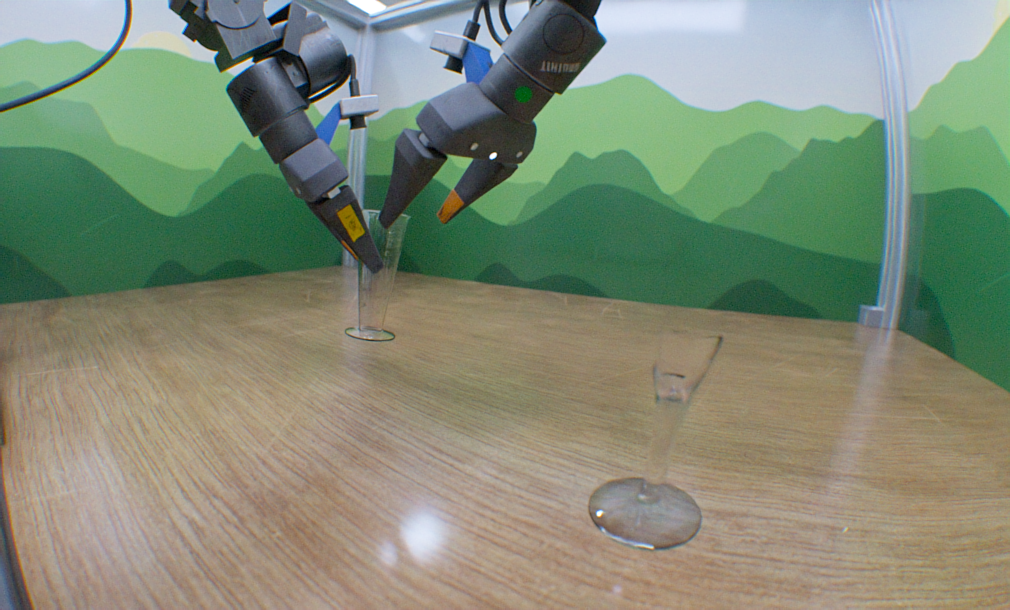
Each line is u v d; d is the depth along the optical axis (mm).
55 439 163
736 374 388
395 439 268
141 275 612
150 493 156
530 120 281
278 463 218
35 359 253
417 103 1024
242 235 823
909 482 146
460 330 558
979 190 282
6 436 138
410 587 137
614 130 798
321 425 274
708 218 719
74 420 192
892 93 482
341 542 160
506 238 925
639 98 768
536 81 258
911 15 388
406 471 230
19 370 222
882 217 542
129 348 345
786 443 237
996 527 67
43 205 429
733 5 653
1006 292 220
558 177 861
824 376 352
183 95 652
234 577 121
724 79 682
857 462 188
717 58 684
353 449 248
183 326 450
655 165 763
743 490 193
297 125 313
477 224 958
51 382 227
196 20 245
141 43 546
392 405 321
